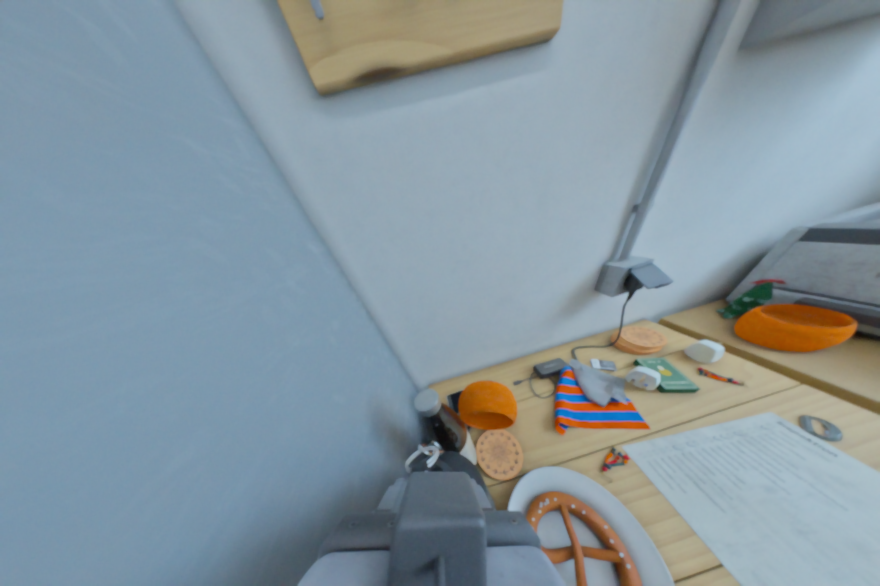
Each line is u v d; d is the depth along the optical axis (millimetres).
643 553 228
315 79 183
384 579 55
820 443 279
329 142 220
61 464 60
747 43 236
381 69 188
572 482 295
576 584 220
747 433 307
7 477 53
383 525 78
